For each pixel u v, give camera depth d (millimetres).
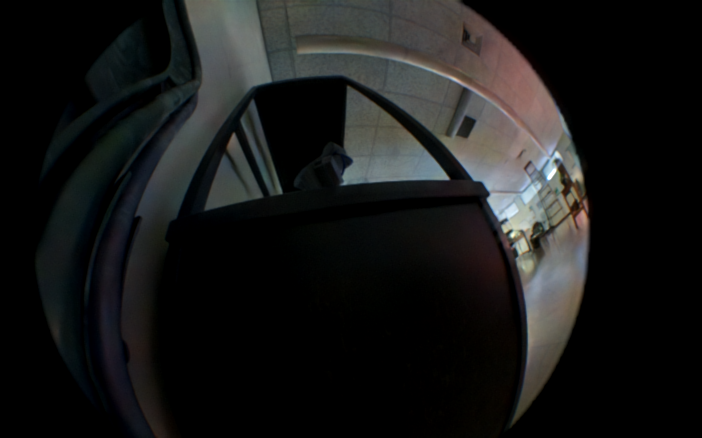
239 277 118
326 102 584
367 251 120
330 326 97
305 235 130
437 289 99
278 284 114
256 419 63
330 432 56
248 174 546
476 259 104
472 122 1636
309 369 84
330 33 833
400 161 2751
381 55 872
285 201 136
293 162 890
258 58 699
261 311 105
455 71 742
